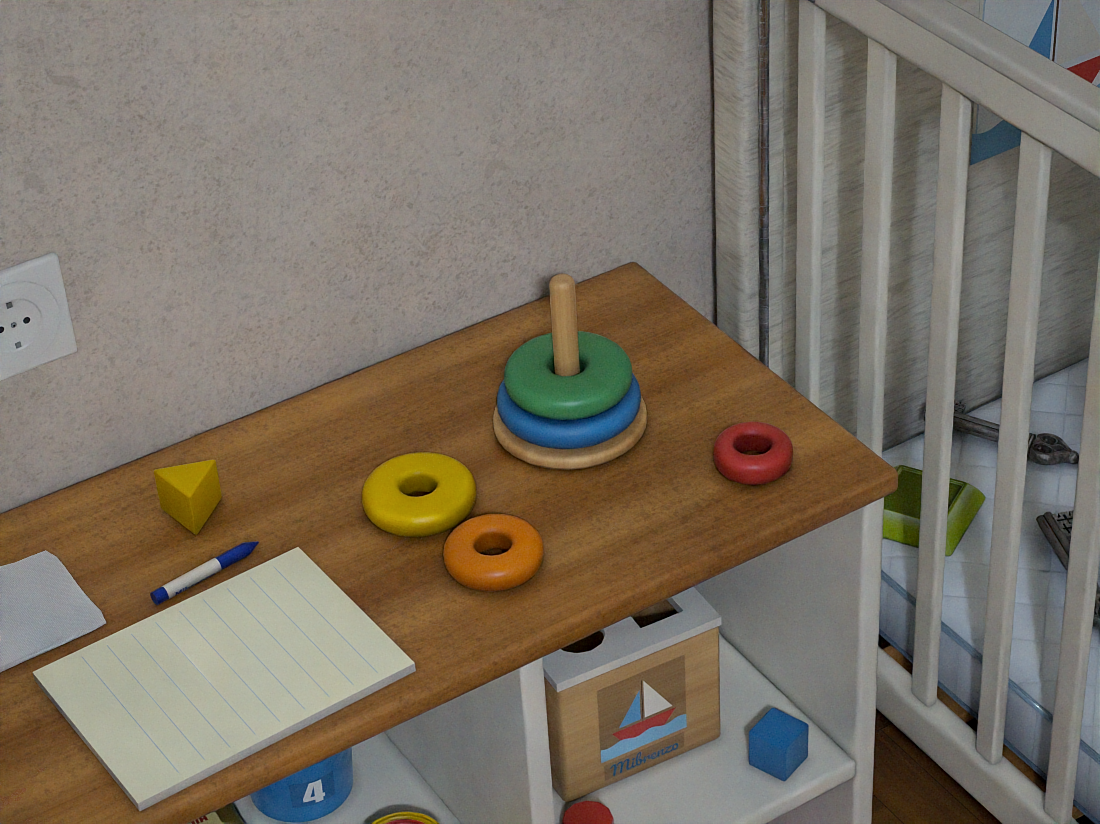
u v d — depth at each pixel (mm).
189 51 1637
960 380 2171
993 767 1881
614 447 1725
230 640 1590
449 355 1845
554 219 1892
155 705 1545
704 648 1829
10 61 1568
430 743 1827
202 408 1795
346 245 1793
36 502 1728
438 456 1712
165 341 1746
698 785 1855
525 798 1691
